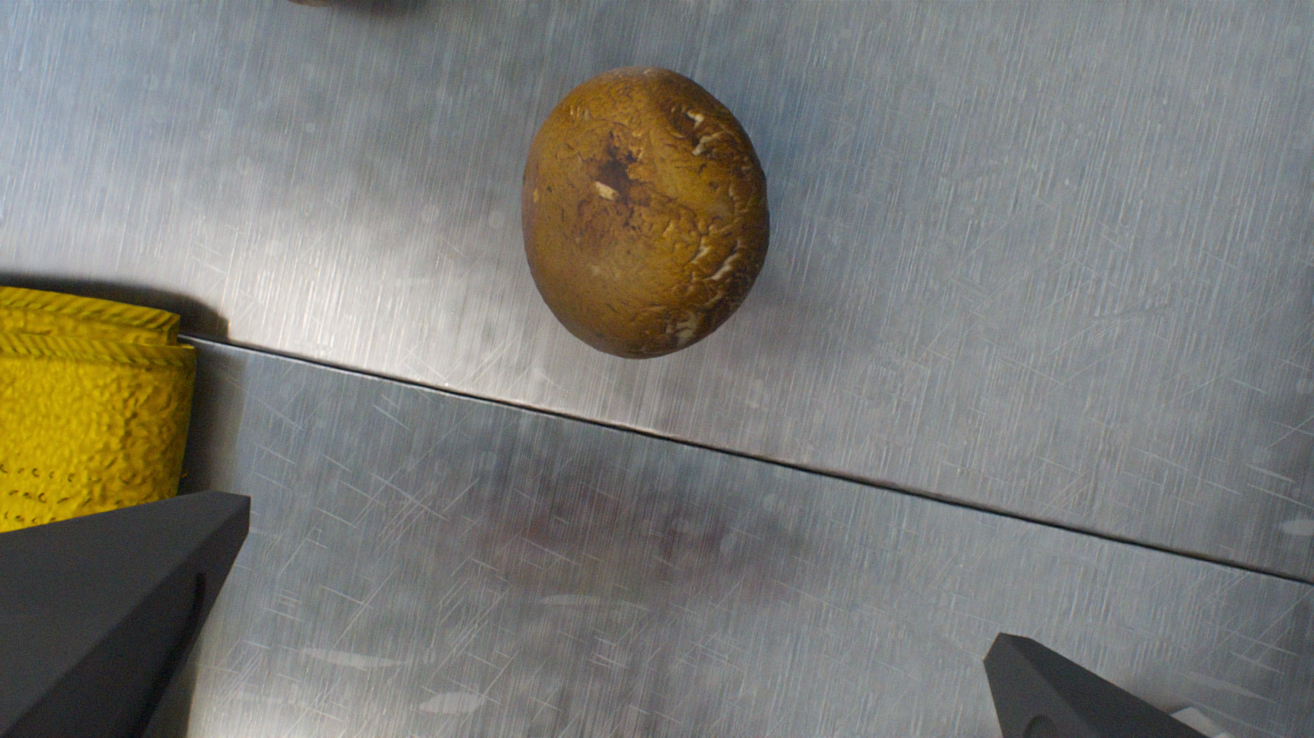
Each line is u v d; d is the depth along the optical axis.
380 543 0.237
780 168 0.234
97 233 0.236
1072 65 0.232
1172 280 0.234
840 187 0.234
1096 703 0.105
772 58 0.233
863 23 0.233
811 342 0.235
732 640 0.237
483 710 0.238
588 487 0.236
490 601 0.237
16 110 0.235
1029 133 0.233
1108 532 0.236
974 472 0.235
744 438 0.236
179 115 0.235
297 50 0.234
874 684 0.237
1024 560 0.236
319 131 0.235
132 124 0.235
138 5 0.234
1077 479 0.235
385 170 0.235
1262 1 0.232
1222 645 0.236
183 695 0.239
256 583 0.238
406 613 0.238
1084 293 0.234
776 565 0.236
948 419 0.235
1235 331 0.234
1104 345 0.234
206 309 0.236
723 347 0.235
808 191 0.234
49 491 0.217
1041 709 0.108
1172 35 0.232
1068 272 0.234
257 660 0.238
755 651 0.237
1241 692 0.236
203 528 0.097
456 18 0.234
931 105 0.233
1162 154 0.233
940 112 0.233
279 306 0.236
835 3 0.233
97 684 0.075
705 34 0.233
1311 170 0.233
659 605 0.237
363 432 0.236
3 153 0.235
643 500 0.236
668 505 0.236
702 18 0.233
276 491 0.237
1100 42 0.232
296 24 0.234
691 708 0.238
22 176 0.236
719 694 0.237
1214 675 0.236
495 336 0.236
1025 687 0.111
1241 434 0.235
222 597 0.238
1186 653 0.236
